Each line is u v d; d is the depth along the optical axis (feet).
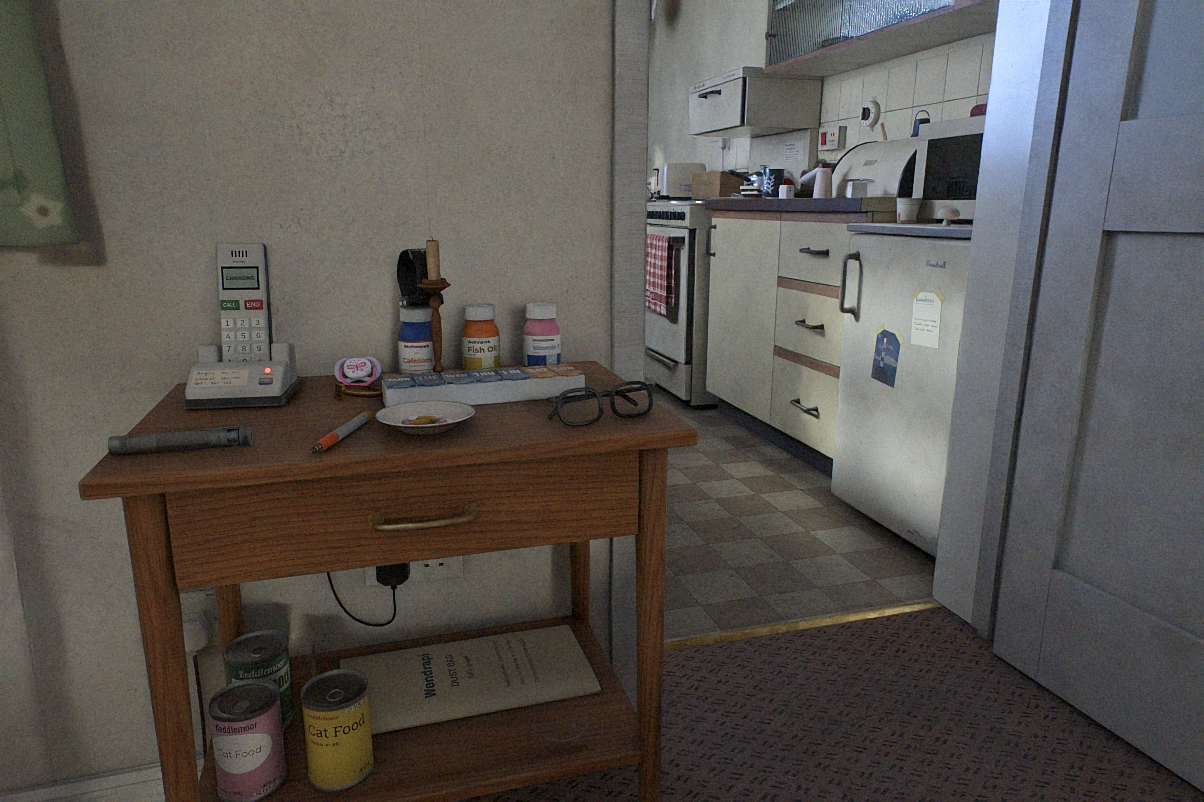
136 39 3.204
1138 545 4.346
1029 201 4.961
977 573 5.603
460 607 4.169
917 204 7.088
